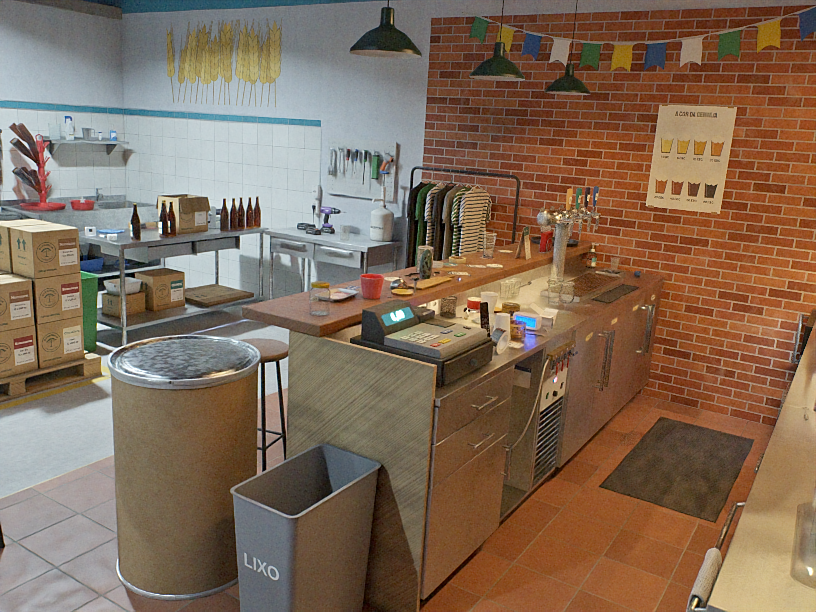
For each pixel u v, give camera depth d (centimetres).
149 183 798.7
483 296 366.5
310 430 283.2
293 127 674.7
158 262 813.4
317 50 644.9
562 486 388.8
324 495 281.9
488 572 308.2
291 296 312.4
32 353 470.1
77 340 496.1
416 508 261.1
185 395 259.7
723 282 493.7
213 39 710.5
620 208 523.1
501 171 568.6
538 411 347.2
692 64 481.1
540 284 457.5
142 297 602.8
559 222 429.2
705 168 487.3
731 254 488.0
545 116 541.7
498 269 405.7
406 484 261.7
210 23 709.0
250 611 246.9
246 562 242.2
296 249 627.0
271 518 230.6
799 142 455.3
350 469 273.1
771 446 232.1
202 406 263.1
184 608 273.9
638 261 522.5
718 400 508.8
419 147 605.1
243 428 279.1
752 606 149.8
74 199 769.5
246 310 290.0
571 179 539.1
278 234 633.8
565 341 361.9
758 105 464.2
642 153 508.2
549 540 335.7
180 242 619.5
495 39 552.7
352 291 322.9
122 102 799.0
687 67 483.0
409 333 278.3
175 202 597.2
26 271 465.9
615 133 516.0
